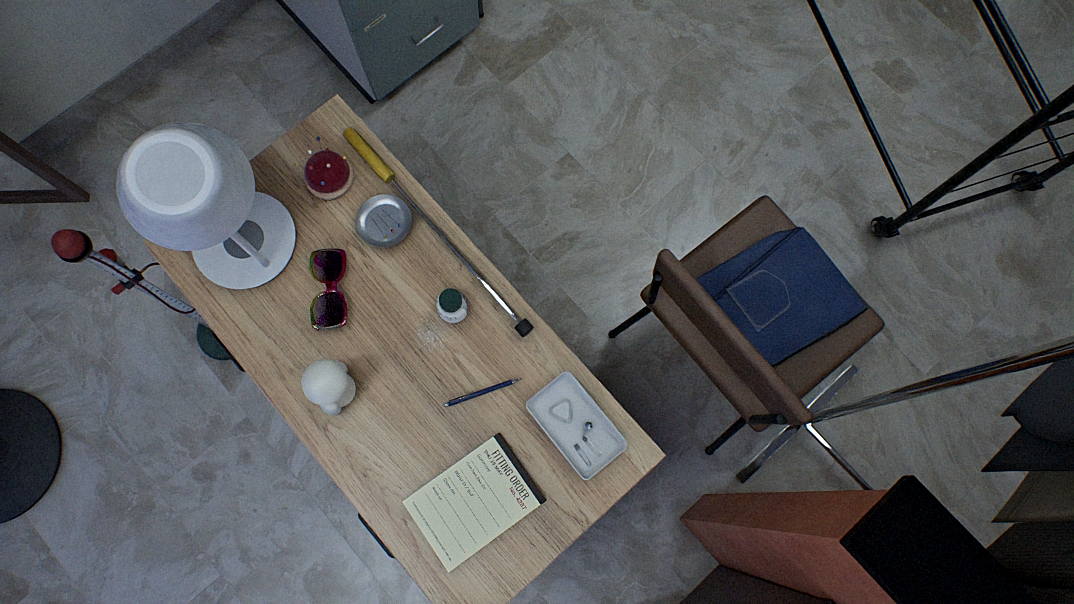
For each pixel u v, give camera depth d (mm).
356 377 1376
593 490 1332
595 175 2412
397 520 1317
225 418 2218
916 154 2439
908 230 2377
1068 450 1110
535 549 1307
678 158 2428
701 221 2378
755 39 2534
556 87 2485
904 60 2520
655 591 2114
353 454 1343
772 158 2431
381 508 1322
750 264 1847
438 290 1417
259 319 1400
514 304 1411
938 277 2341
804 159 2431
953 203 2254
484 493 1320
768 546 1470
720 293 1819
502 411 1364
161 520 2148
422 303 1410
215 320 1399
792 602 1491
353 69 2314
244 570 2118
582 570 2126
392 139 2435
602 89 2484
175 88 2472
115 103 2452
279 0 2505
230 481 2175
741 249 1873
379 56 2175
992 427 2232
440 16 2236
